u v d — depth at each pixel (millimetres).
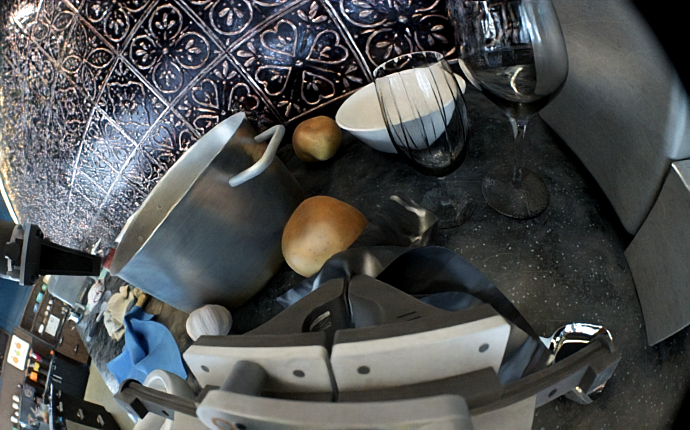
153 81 384
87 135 506
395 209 208
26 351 2164
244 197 235
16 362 1839
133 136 524
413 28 256
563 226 125
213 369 58
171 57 336
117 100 416
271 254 273
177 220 194
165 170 635
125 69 343
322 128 326
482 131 230
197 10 256
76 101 392
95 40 253
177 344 328
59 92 347
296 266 204
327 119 336
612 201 79
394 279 137
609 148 66
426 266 124
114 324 475
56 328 3004
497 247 160
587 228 106
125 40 278
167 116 472
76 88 355
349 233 187
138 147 557
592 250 97
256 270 266
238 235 238
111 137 523
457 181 218
